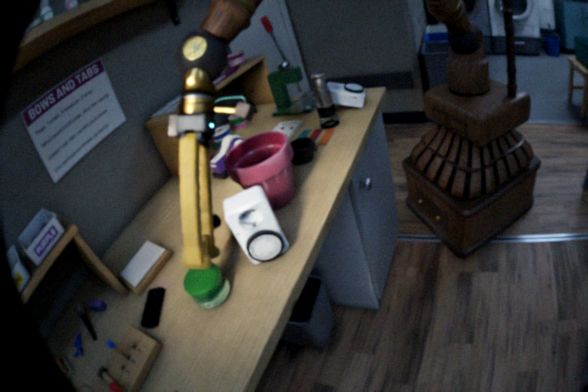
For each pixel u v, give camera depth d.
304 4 2.080
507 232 1.299
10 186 0.375
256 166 0.542
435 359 0.927
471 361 0.867
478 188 1.114
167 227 0.675
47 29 0.324
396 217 1.358
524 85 2.522
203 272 0.457
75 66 0.544
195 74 0.418
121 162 0.723
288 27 2.225
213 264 0.468
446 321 1.047
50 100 0.480
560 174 1.468
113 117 0.684
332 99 0.848
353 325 1.154
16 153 0.394
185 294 0.486
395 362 0.966
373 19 2.000
